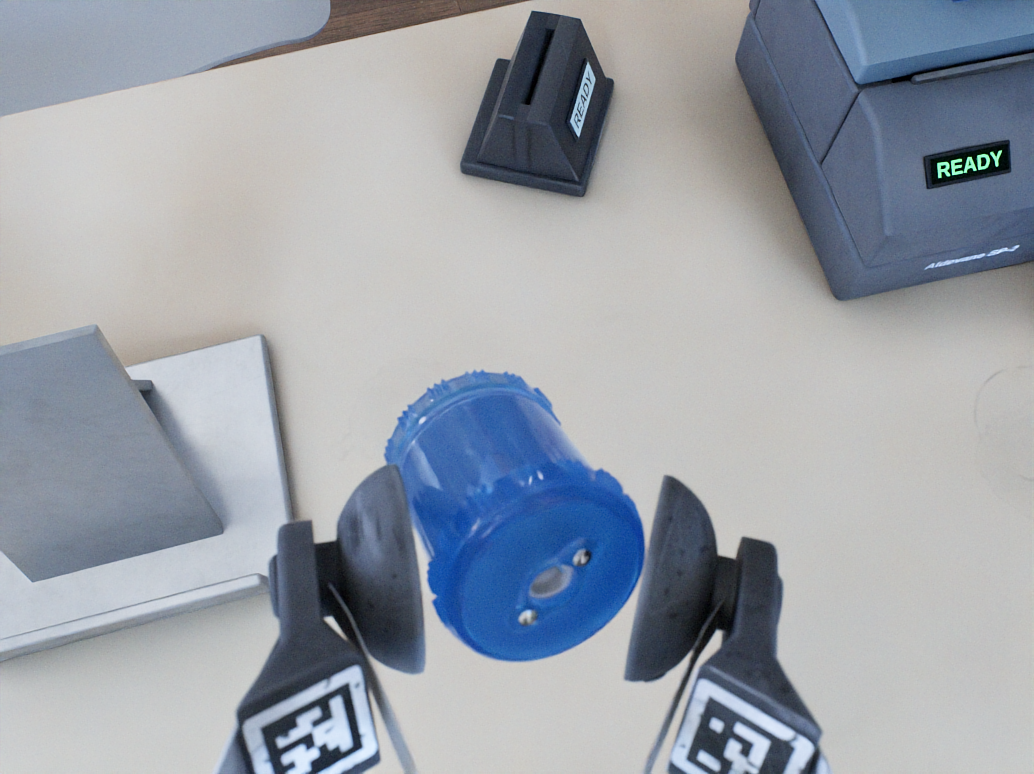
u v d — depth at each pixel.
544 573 0.151
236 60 1.503
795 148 0.446
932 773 0.355
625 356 0.436
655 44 0.518
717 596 0.140
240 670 0.380
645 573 0.130
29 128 0.507
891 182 0.369
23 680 0.381
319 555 0.140
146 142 0.500
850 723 0.364
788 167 0.460
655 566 0.131
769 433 0.417
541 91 0.433
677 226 0.466
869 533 0.396
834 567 0.390
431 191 0.480
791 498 0.404
